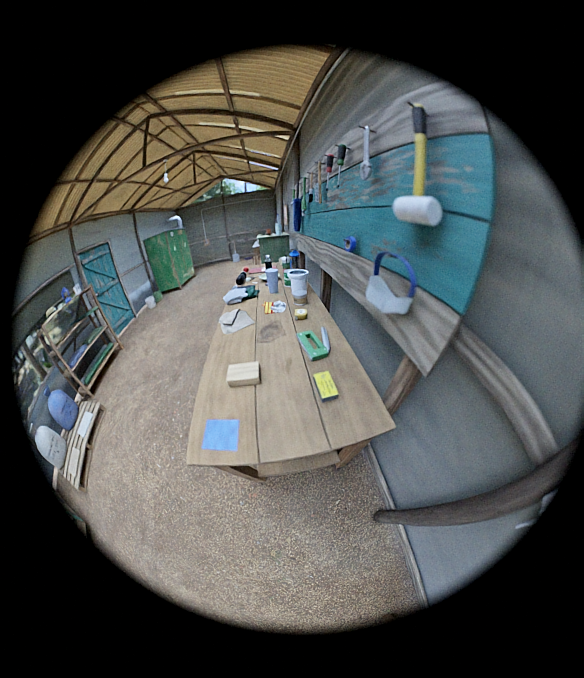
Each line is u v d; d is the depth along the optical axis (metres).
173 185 2.648
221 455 0.374
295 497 0.812
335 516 0.694
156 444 0.962
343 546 0.511
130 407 1.181
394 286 0.435
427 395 0.483
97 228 1.158
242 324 0.879
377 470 0.780
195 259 5.809
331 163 0.501
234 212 5.103
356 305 0.965
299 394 0.547
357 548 0.484
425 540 0.278
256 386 0.572
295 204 1.229
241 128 1.134
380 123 0.192
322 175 0.692
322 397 0.503
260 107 0.648
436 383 0.444
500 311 0.208
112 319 2.070
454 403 0.365
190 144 1.454
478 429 0.262
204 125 0.881
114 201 1.219
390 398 0.556
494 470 0.165
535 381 0.117
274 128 1.131
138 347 2.005
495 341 0.232
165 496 0.636
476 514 0.110
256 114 0.764
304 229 1.339
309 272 1.981
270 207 5.314
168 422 1.158
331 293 1.357
